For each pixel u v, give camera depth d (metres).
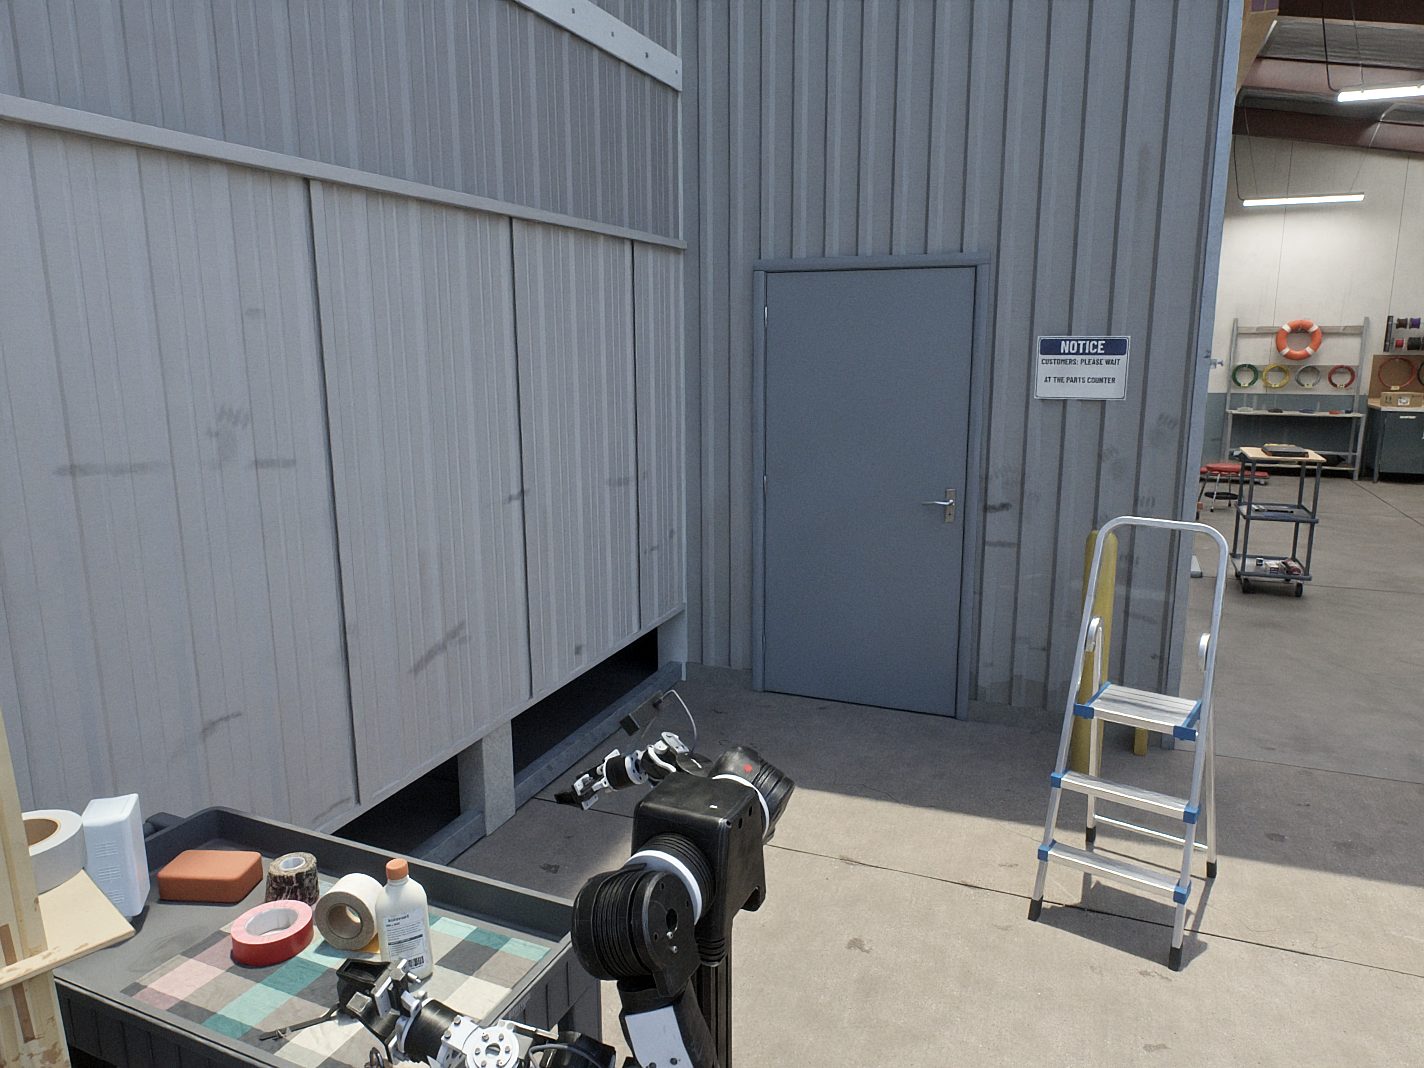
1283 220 11.976
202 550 2.276
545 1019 1.417
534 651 3.625
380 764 2.900
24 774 1.912
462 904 1.653
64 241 1.930
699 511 4.835
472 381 3.170
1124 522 2.960
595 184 3.838
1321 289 11.957
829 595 4.633
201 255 2.219
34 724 1.941
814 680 4.743
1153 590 4.102
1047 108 3.902
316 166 2.461
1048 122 3.910
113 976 1.487
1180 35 3.686
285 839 1.811
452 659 3.194
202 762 2.303
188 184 2.173
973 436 4.231
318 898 1.689
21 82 1.831
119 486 2.074
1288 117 11.671
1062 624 4.253
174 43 2.118
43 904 1.037
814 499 4.574
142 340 2.095
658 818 1.076
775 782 1.227
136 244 2.061
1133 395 3.995
